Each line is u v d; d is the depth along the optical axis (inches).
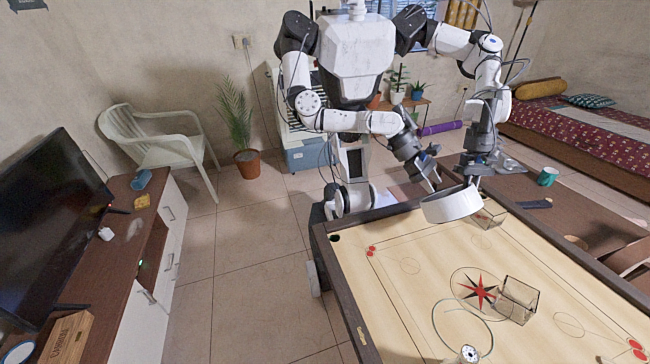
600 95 101.28
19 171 34.13
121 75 74.80
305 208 79.82
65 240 38.99
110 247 45.81
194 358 47.34
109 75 73.91
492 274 30.93
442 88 114.10
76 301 37.64
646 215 72.24
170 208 63.27
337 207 47.42
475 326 26.23
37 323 32.01
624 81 94.06
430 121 122.59
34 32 52.98
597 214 51.21
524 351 24.27
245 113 92.68
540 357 23.83
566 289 29.07
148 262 51.83
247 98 89.87
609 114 89.71
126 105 75.69
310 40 31.34
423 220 38.65
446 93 116.42
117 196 57.96
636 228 47.94
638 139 74.34
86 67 68.15
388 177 91.65
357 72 34.38
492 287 29.58
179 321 52.93
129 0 66.30
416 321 26.84
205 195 86.99
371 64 34.09
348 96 36.99
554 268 31.29
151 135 86.87
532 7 104.95
